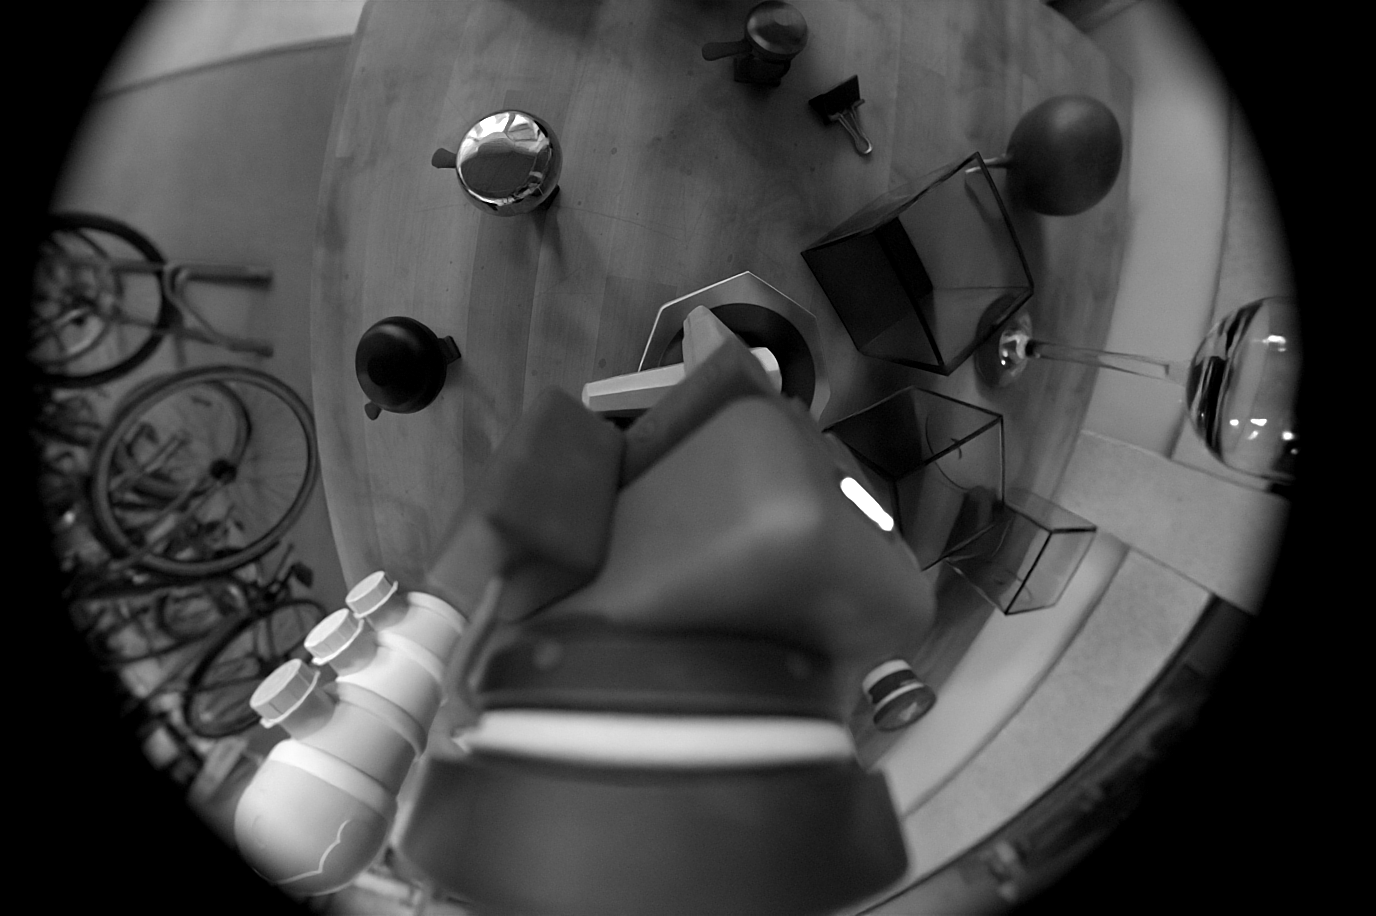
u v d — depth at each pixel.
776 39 0.129
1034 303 0.208
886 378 0.215
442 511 0.223
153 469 0.629
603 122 0.177
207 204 0.804
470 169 0.131
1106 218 0.195
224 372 0.664
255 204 0.829
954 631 0.280
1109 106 0.172
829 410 0.218
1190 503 0.159
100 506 0.365
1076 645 0.222
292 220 0.857
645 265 0.195
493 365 0.203
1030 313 0.210
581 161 0.181
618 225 0.190
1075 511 0.269
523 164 0.133
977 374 0.218
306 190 0.841
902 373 0.215
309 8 0.686
